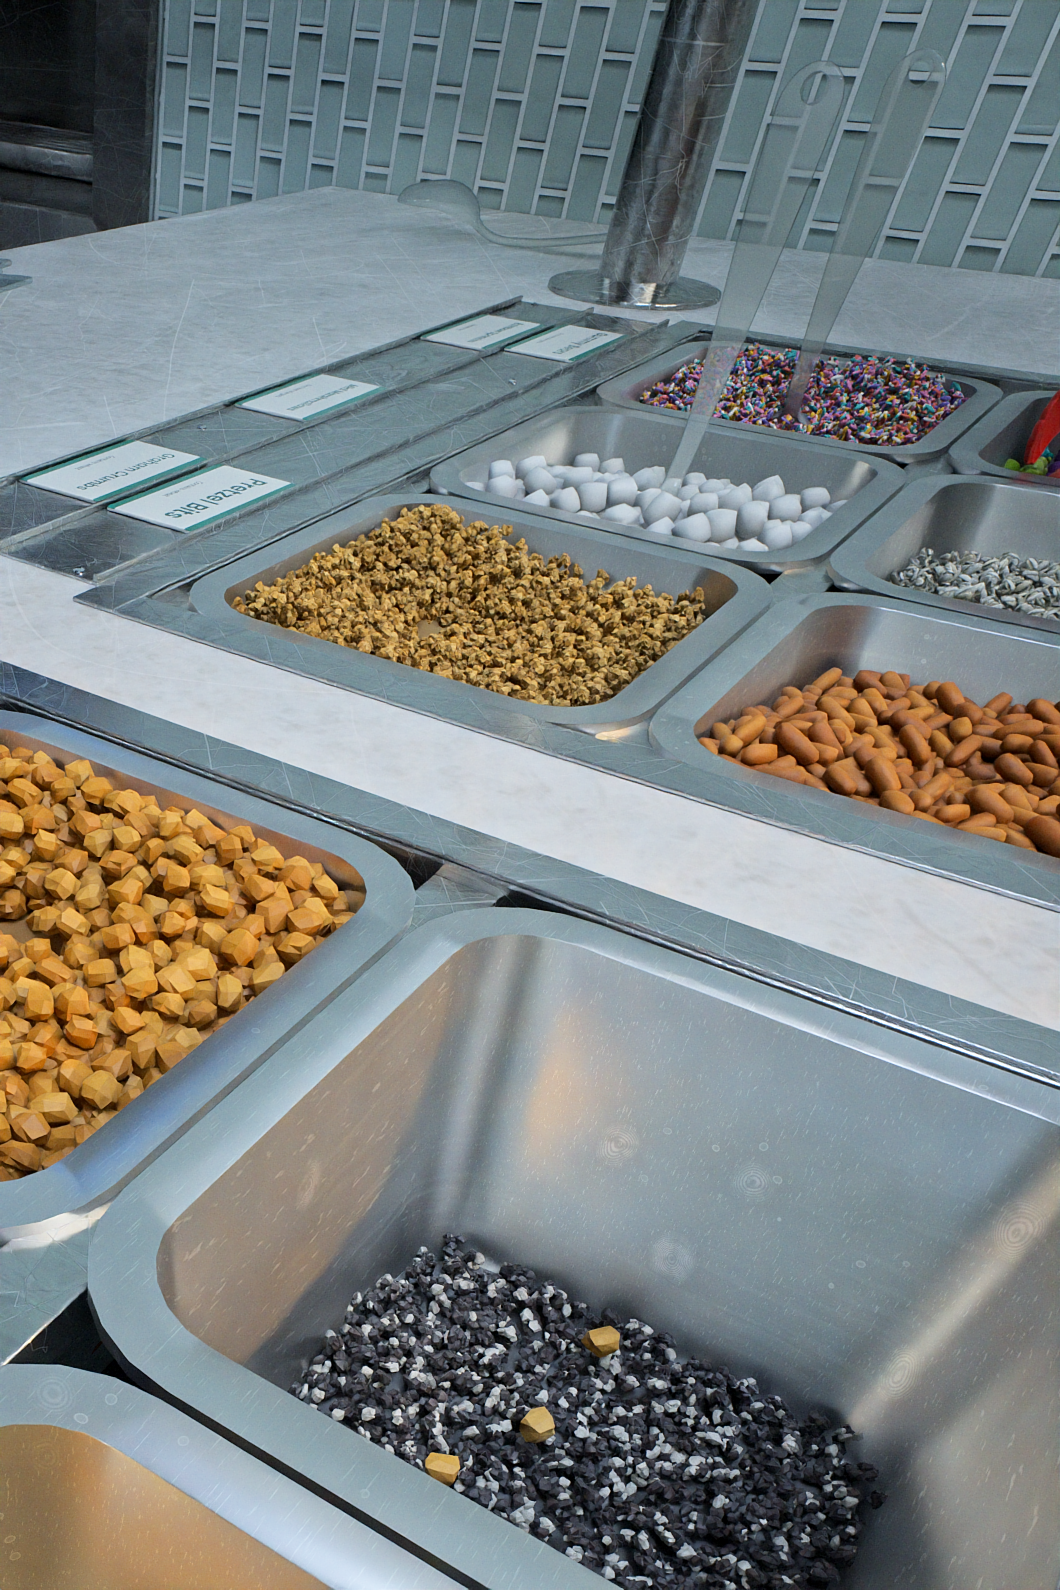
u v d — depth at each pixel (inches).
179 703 15.37
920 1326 11.79
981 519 22.82
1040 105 34.07
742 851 13.33
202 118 45.55
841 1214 11.78
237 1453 7.87
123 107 46.34
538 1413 12.19
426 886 12.90
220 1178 9.64
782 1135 11.75
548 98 39.66
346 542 20.22
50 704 15.06
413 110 41.80
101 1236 9.13
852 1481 12.42
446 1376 12.78
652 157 30.87
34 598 17.51
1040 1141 10.55
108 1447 7.89
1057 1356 9.81
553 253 36.58
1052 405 22.46
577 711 15.65
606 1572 11.47
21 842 13.54
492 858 12.94
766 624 17.80
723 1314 12.96
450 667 18.24
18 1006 11.72
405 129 42.21
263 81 43.91
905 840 13.47
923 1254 11.53
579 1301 13.88
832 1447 12.49
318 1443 7.95
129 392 25.04
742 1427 12.93
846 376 27.62
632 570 19.92
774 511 21.90
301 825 13.44
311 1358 13.09
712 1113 12.03
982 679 18.08
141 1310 8.66
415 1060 12.15
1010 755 15.80
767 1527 12.00
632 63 38.18
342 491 21.05
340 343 28.45
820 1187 11.77
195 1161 9.73
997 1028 11.17
